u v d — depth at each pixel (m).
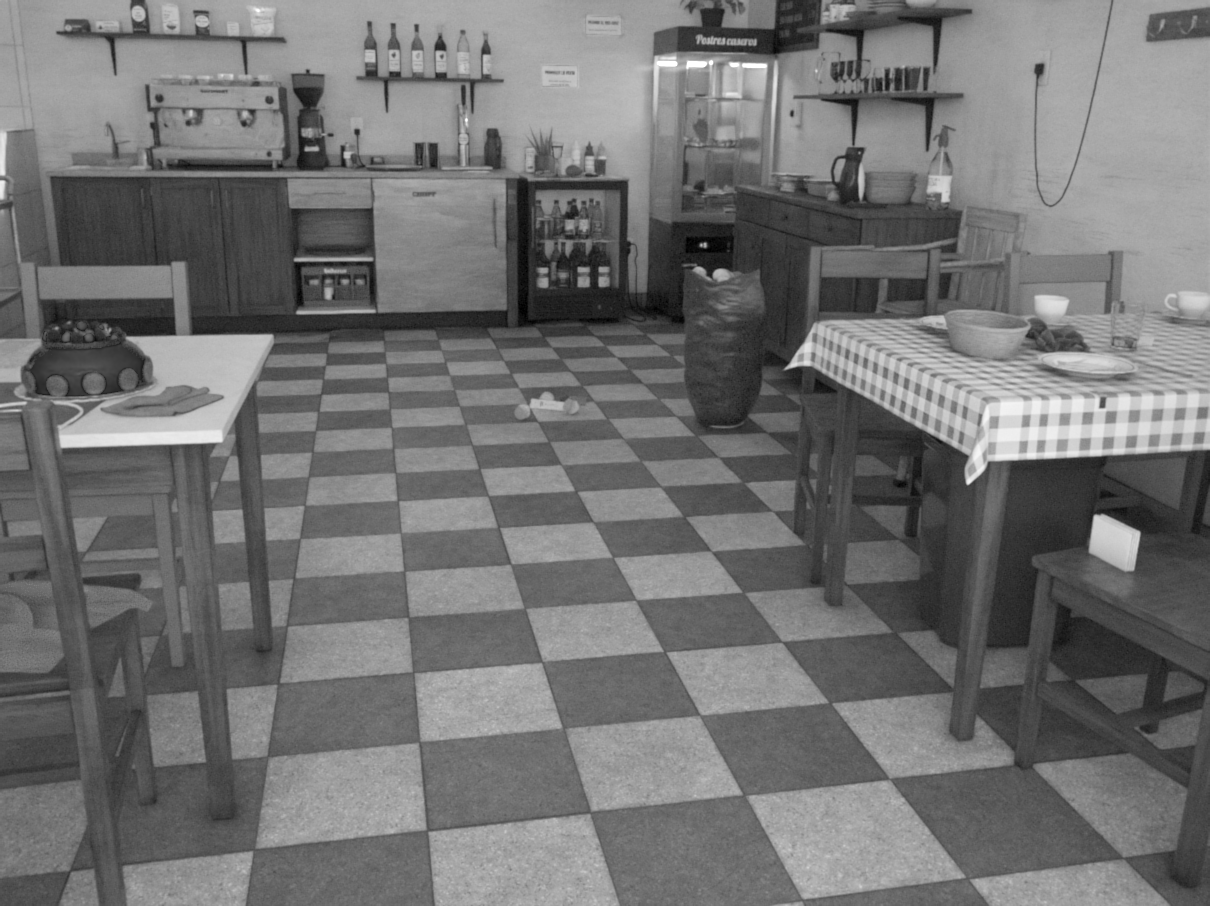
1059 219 3.952
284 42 6.510
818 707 2.453
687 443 4.393
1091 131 3.757
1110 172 3.670
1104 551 2.104
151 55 6.407
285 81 6.590
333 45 6.587
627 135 7.083
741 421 4.580
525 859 1.941
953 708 2.337
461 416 4.726
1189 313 2.853
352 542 3.340
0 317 5.674
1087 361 2.337
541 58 6.845
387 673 2.571
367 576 3.100
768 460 4.195
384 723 2.363
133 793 2.109
